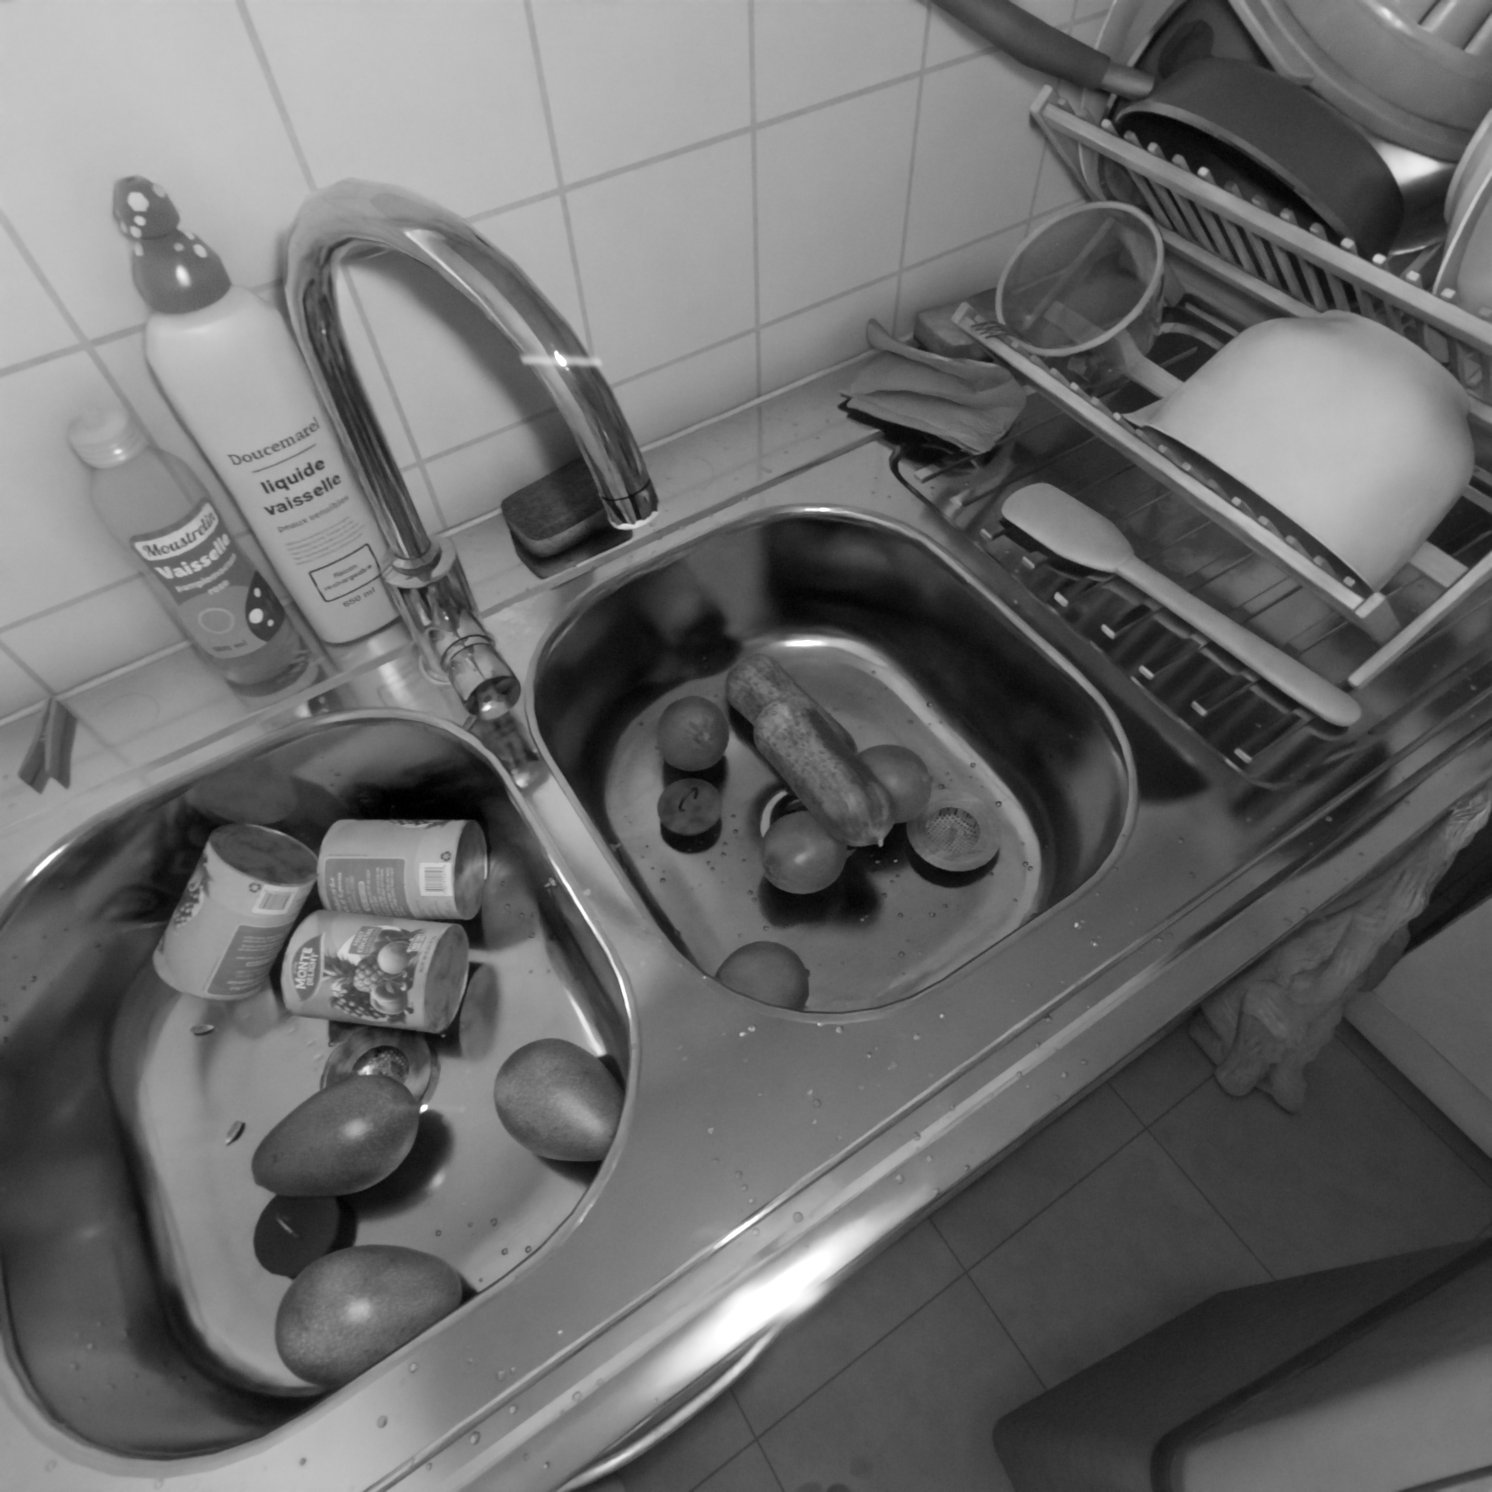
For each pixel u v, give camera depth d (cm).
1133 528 73.7
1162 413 57.9
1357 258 52.0
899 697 83.1
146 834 63.9
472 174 57.9
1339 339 51.0
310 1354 50.8
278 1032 68.1
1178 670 65.5
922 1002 52.3
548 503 72.7
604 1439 41.3
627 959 54.4
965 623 73.4
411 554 58.2
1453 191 52.2
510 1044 66.9
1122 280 92.5
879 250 79.5
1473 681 63.5
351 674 67.3
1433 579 60.3
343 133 52.7
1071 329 76.9
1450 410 50.2
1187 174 58.2
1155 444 64.8
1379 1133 129.7
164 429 58.4
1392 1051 132.1
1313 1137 129.7
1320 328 52.0
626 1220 46.6
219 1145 63.6
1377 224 53.6
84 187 48.2
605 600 72.6
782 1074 50.3
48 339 51.9
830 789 67.4
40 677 65.3
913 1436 112.4
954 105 73.5
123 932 66.3
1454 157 53.9
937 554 72.7
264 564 68.6
